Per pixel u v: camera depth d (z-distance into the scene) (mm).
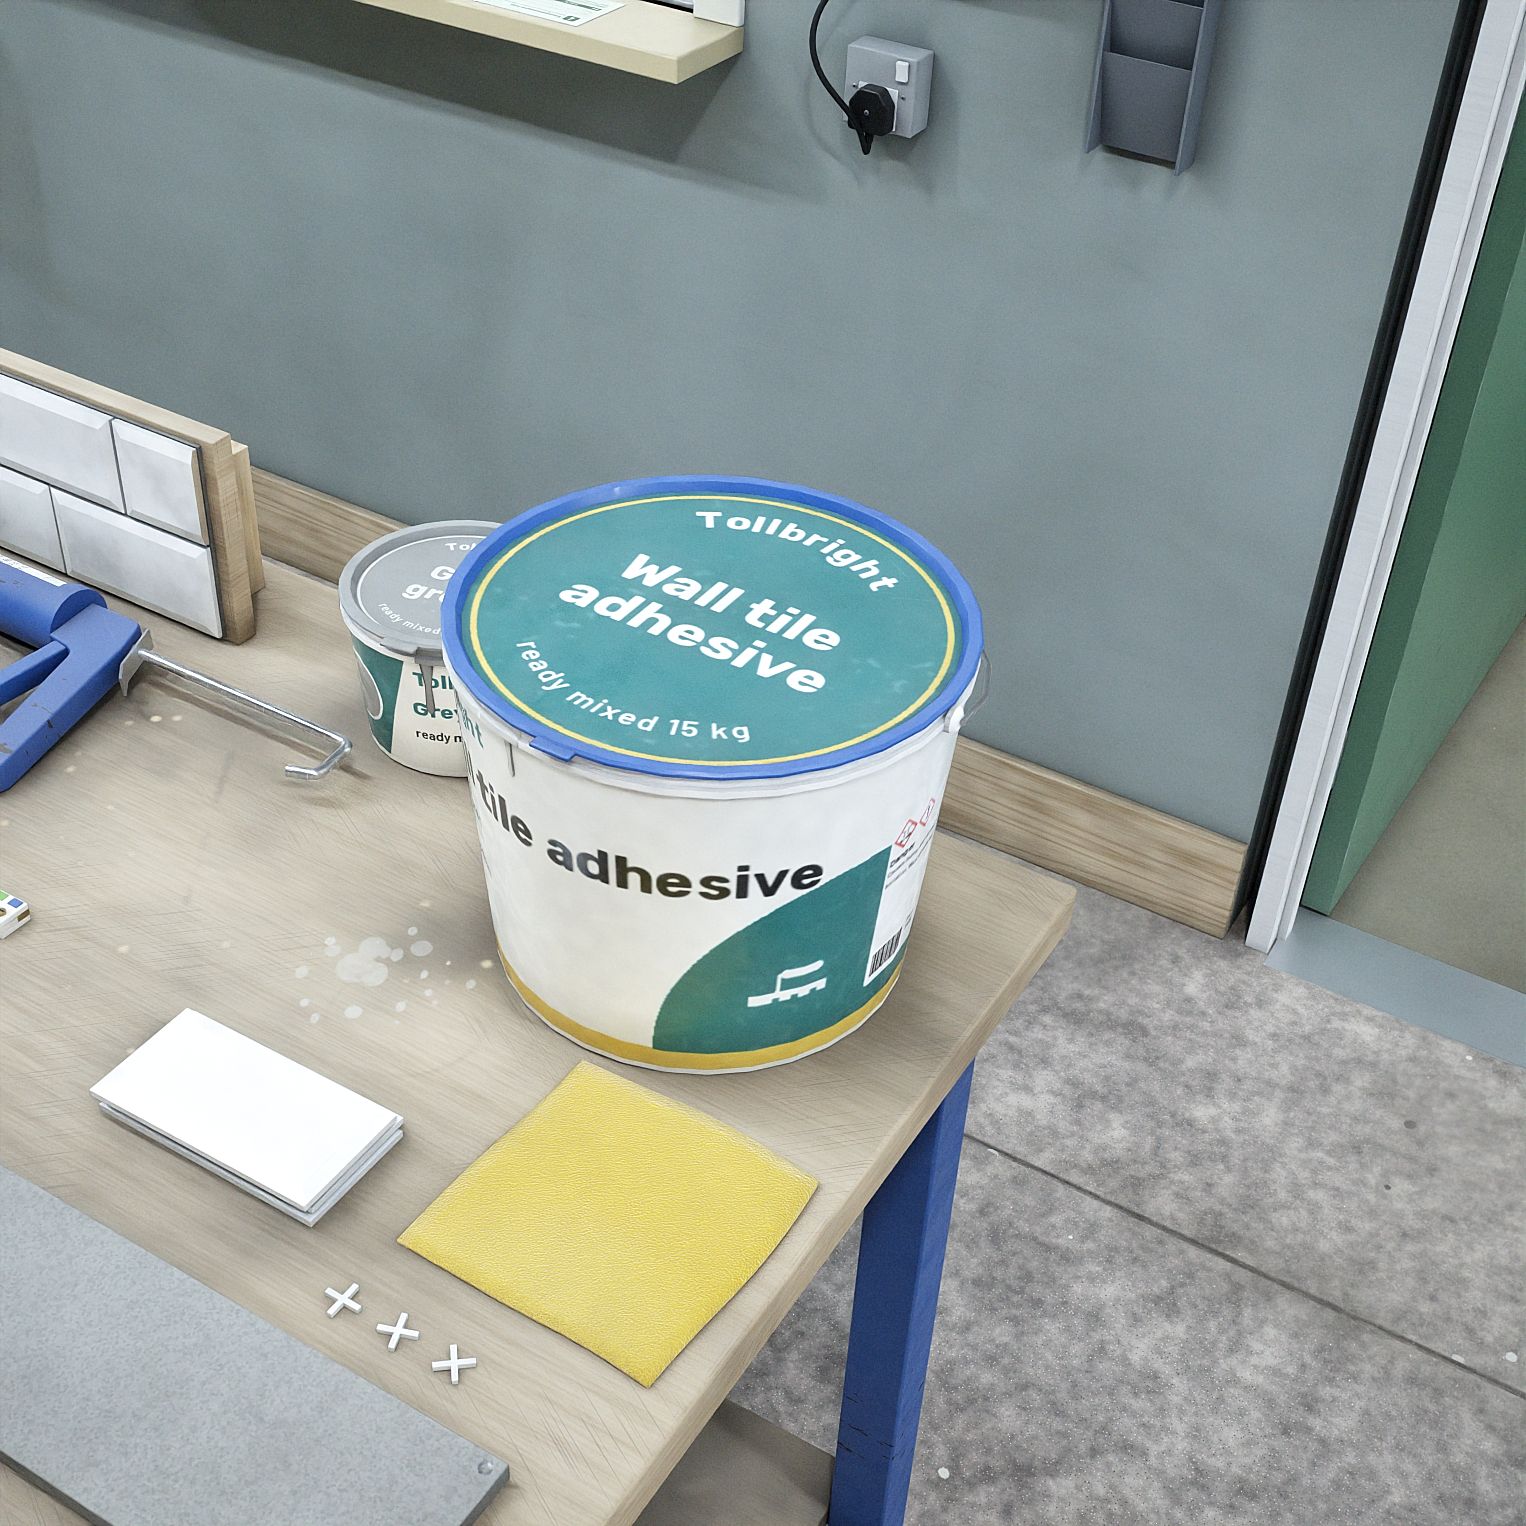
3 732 1336
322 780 1353
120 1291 1006
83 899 1249
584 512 1198
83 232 3088
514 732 1031
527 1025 1182
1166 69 2043
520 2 2340
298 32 2665
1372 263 2079
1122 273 2229
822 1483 1719
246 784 1346
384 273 2806
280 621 1498
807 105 2326
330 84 2682
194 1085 1105
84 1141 1097
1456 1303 2174
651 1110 1129
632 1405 982
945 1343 2102
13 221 3160
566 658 1079
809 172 2370
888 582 1153
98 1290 1006
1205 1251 2215
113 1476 926
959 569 2553
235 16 2707
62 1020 1167
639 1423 975
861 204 2356
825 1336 2102
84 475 1446
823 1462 1735
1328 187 2062
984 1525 1939
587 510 1200
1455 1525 1963
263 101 2759
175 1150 1094
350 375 2945
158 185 2950
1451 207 1999
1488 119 1939
